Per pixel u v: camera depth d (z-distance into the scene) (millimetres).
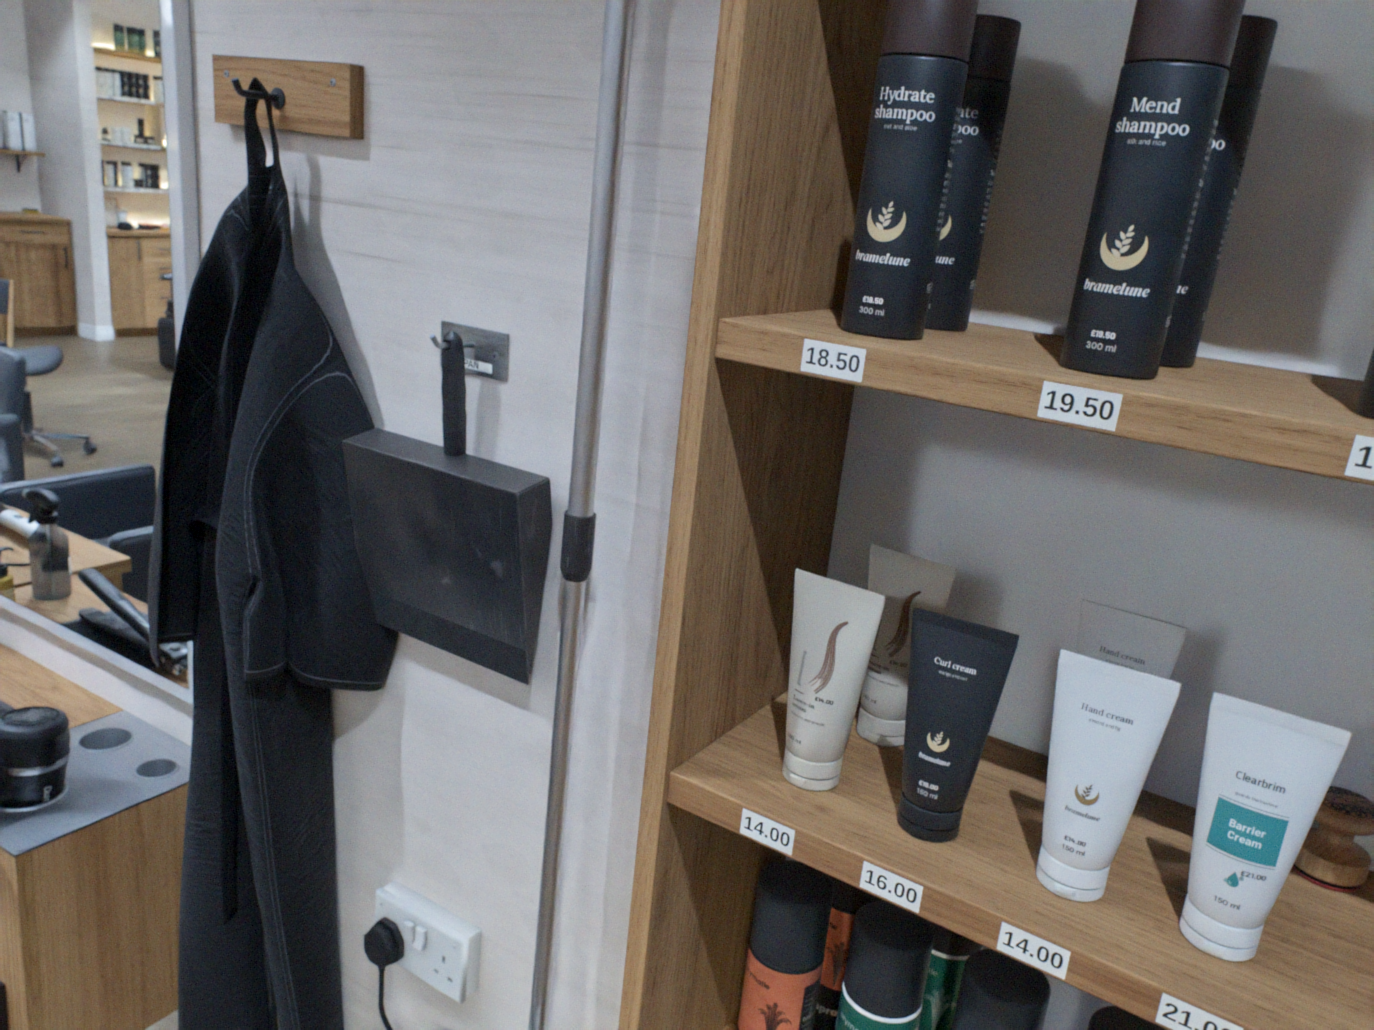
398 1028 1411
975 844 726
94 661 1646
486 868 1259
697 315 681
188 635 1323
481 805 1243
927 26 612
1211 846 634
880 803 762
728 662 812
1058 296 785
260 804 1264
